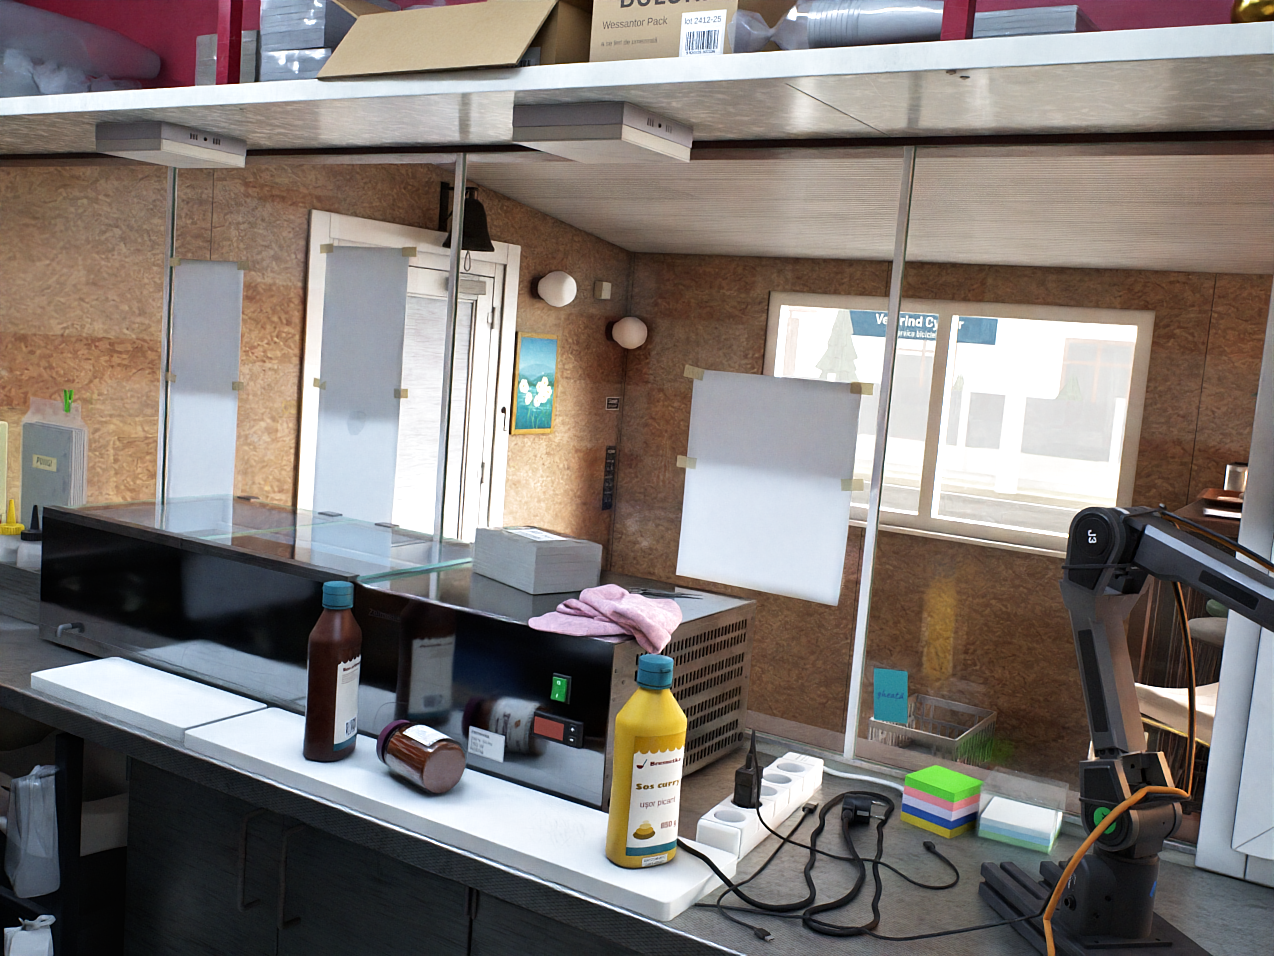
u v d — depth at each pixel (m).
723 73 1.451
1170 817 1.253
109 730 1.798
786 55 1.408
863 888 1.440
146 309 3.630
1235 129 1.509
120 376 3.585
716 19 1.494
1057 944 1.293
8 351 3.290
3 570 2.337
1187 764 1.258
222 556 1.900
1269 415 1.506
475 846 1.450
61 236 3.377
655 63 1.499
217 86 1.913
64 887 1.895
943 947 1.309
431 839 1.481
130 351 3.603
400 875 1.652
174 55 2.547
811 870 1.478
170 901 1.914
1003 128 1.618
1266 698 1.504
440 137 2.082
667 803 1.397
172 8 2.543
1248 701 1.535
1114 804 1.233
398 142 2.179
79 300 3.446
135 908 1.961
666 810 1.397
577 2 1.670
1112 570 1.249
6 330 3.279
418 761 1.546
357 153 2.285
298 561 1.838
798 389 1.843
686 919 1.327
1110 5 1.587
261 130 2.166
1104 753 1.269
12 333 3.294
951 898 1.431
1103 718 1.267
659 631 1.573
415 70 1.688
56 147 2.656
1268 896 1.508
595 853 1.425
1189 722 1.265
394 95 1.723
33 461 2.798
